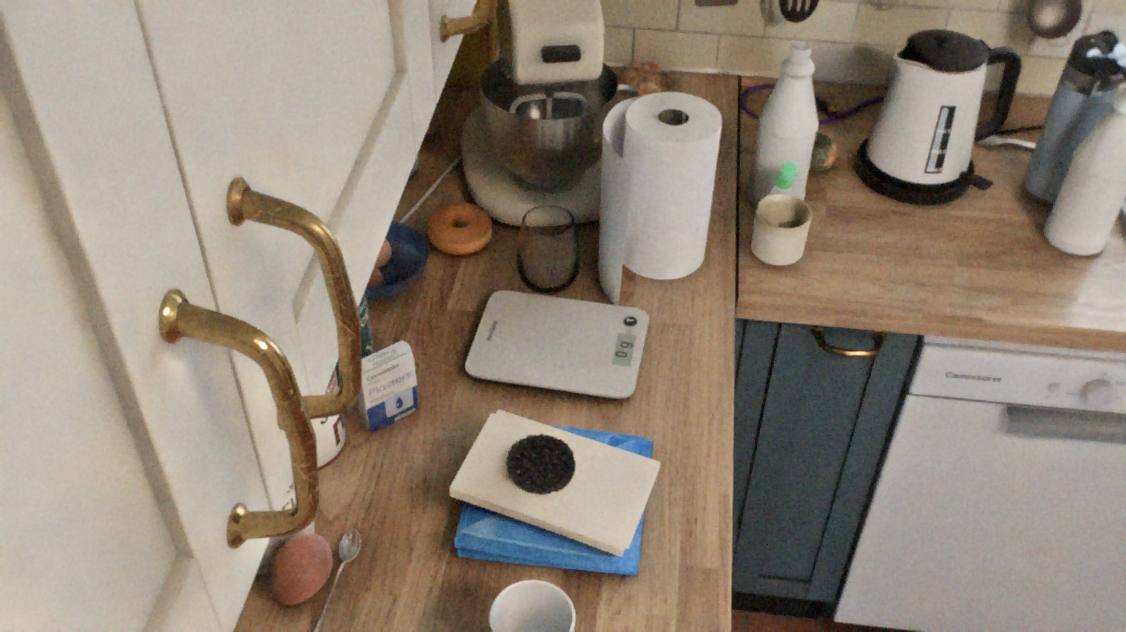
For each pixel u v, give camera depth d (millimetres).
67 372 362
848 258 1614
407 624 1164
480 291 1552
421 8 771
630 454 1270
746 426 1783
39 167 330
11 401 331
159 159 395
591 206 1646
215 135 442
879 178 1735
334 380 1271
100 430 387
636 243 1550
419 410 1386
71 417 367
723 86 1960
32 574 352
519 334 1463
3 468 330
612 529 1182
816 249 1628
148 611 440
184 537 454
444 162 1780
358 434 1356
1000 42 1890
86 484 381
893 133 1678
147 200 389
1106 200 1555
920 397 1676
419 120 797
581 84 1693
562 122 1528
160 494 435
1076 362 1587
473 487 1209
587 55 1476
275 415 546
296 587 1149
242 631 1156
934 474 1787
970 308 1537
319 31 583
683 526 1260
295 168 565
